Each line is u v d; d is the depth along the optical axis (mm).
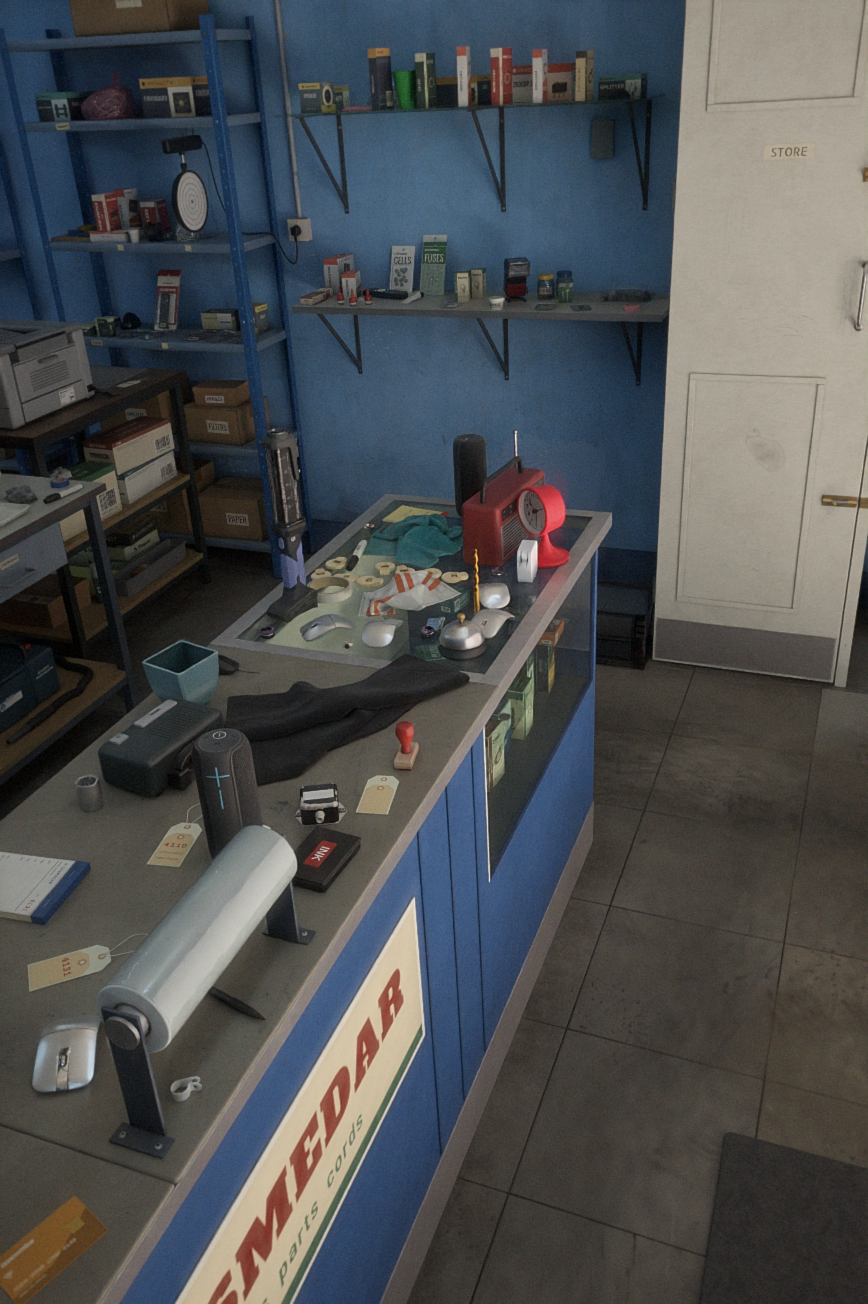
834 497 3250
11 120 4355
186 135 3793
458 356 4125
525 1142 2101
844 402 3122
